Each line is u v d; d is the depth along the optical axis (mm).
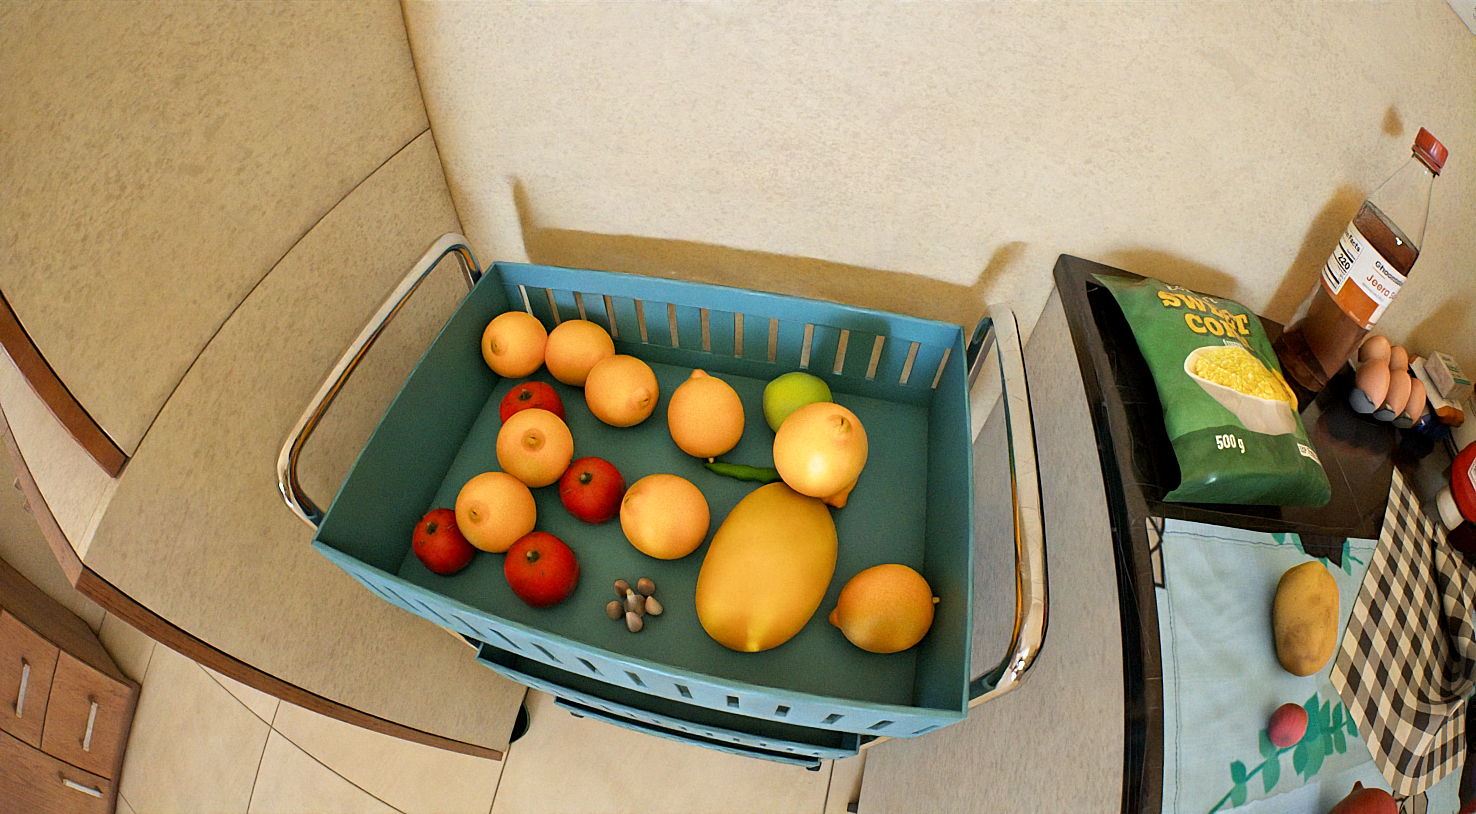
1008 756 346
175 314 219
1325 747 159
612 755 883
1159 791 172
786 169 432
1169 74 282
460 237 422
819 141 406
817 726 334
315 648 374
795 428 352
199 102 188
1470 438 264
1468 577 182
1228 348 295
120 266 165
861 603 341
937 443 449
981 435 623
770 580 326
